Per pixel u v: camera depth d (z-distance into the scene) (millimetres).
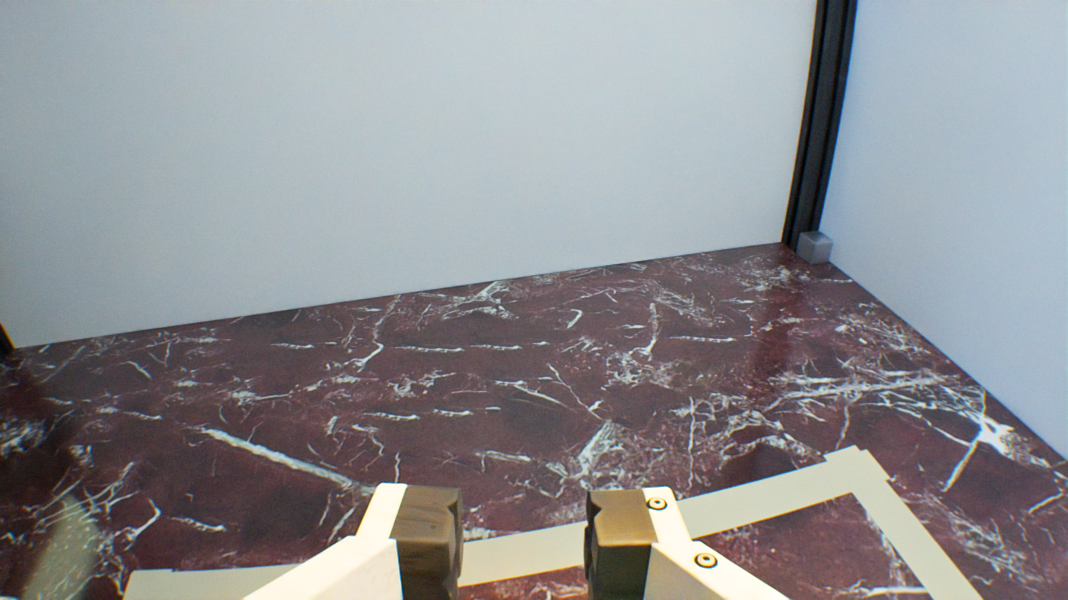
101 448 516
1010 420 484
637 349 638
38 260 628
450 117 660
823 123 714
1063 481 408
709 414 541
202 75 573
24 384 608
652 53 664
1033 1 403
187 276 691
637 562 81
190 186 633
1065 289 421
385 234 720
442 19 600
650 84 685
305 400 585
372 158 666
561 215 756
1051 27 392
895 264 657
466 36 615
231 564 407
